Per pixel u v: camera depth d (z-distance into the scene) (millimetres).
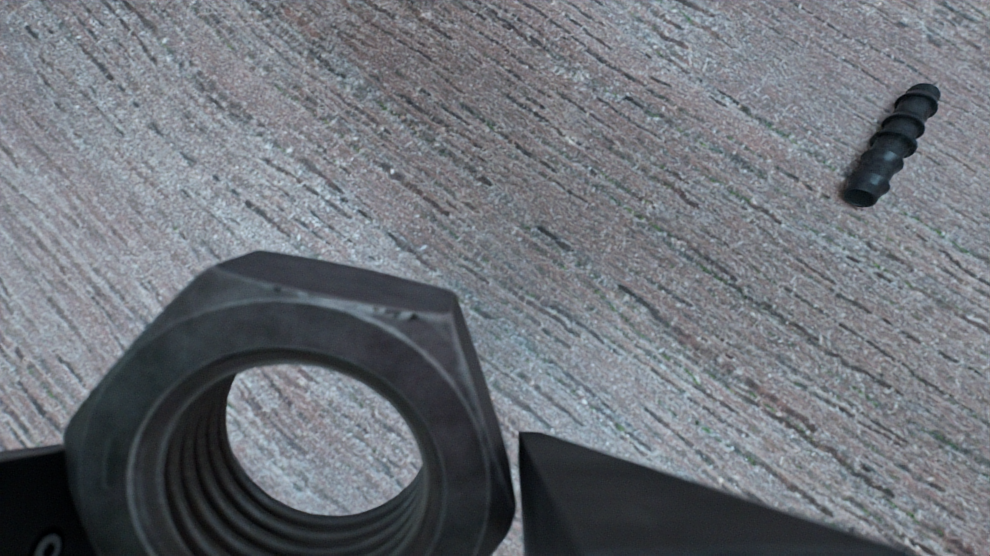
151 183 239
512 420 215
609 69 246
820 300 222
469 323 223
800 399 214
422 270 228
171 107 246
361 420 216
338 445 214
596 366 218
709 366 217
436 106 244
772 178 233
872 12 249
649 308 223
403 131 241
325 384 219
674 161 236
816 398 214
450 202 234
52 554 96
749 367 217
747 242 228
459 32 251
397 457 213
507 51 249
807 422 212
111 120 245
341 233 232
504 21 252
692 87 243
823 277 224
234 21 255
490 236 231
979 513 204
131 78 250
